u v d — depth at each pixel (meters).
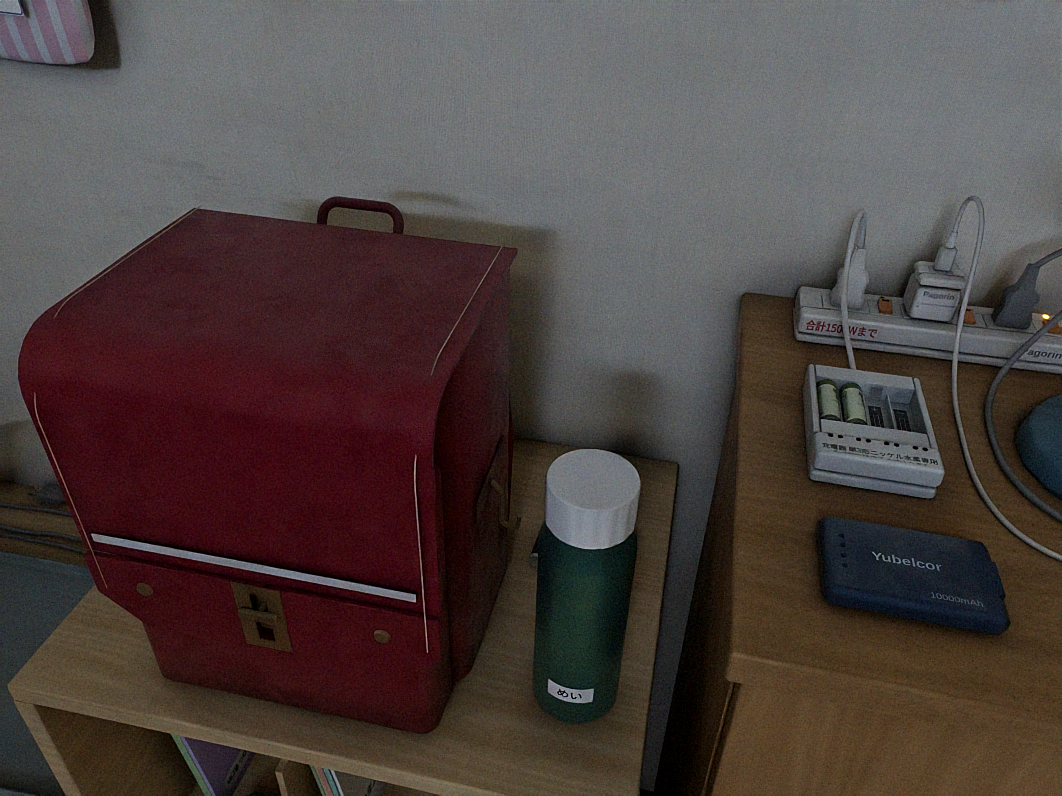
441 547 0.584
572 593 0.585
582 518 0.547
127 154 0.880
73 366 0.511
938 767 0.497
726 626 0.500
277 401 0.490
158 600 0.615
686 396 0.899
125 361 0.507
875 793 0.524
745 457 0.605
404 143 0.804
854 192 0.737
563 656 0.628
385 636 0.576
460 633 0.668
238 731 0.666
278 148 0.837
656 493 0.905
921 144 0.704
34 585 1.082
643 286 0.835
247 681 0.667
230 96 0.816
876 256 0.766
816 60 0.684
